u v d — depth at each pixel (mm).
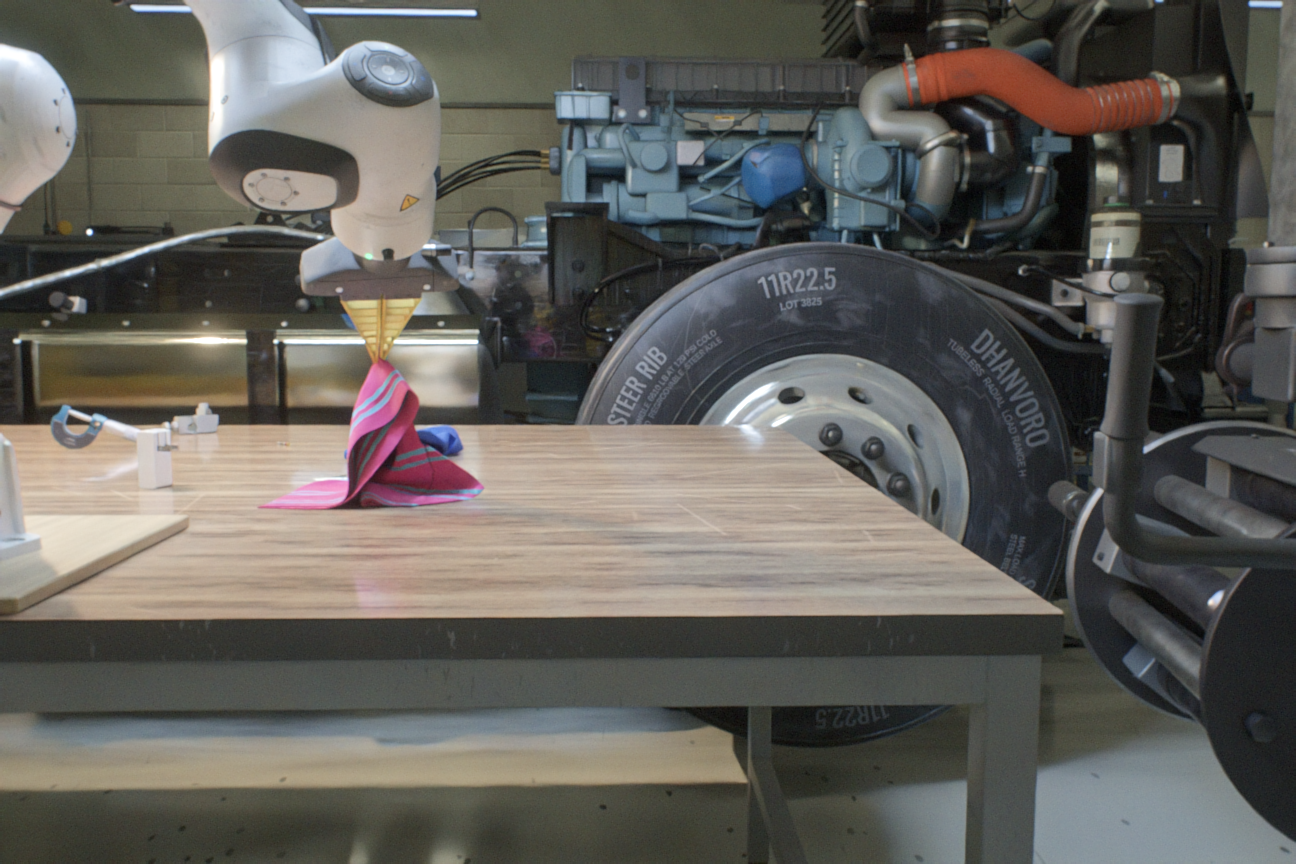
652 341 2245
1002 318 2283
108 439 1787
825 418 2238
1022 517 2306
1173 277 2987
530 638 744
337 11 8054
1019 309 3007
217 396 2292
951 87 2806
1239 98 2938
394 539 996
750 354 2257
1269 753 1181
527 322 2954
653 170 2927
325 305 2927
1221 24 2930
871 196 2850
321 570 875
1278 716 1176
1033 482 2300
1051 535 2320
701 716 2339
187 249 2899
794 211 2919
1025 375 2285
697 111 3144
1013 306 3006
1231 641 1175
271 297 2919
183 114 8663
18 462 1507
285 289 2919
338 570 875
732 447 1700
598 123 3106
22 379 2272
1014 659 766
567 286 2937
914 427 2313
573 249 2928
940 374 2275
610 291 2944
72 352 2271
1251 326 1588
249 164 864
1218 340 3018
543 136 8797
